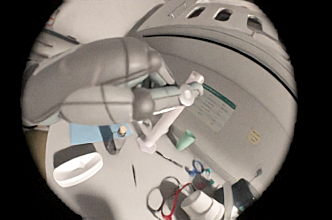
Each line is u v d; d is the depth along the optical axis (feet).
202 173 0.809
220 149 1.040
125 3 1.226
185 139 1.098
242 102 0.950
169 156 0.908
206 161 1.079
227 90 1.160
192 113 1.510
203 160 1.118
